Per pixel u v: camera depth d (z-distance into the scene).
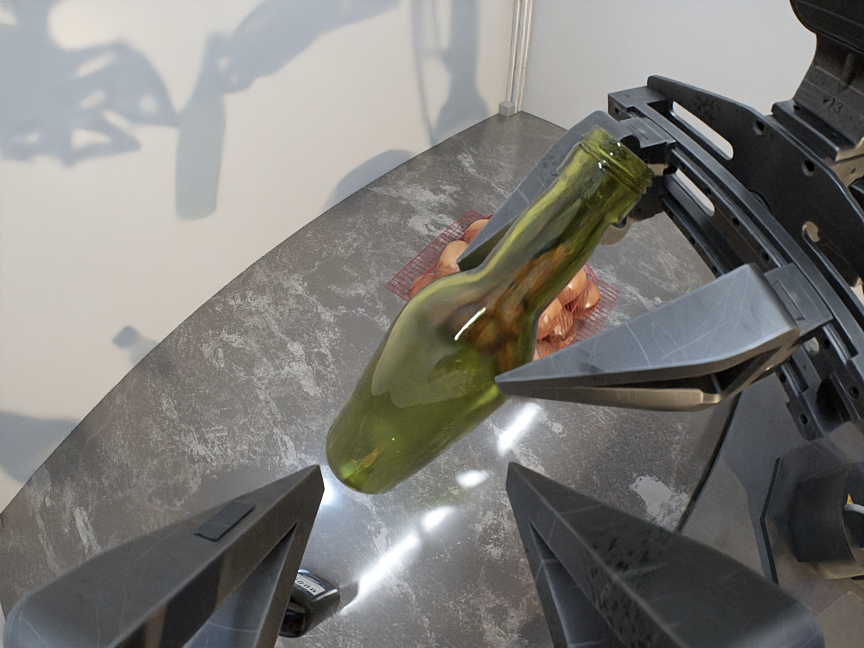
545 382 0.092
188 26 0.244
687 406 0.091
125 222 0.328
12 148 0.179
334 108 0.461
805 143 0.063
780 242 0.071
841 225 0.058
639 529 0.051
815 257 0.072
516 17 0.557
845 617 0.188
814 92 0.059
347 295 0.490
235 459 0.377
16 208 0.210
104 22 0.181
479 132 0.703
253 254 0.521
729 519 0.281
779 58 0.306
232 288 0.508
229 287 0.510
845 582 0.204
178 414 0.405
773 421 0.330
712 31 0.356
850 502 0.198
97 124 0.238
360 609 0.295
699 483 0.338
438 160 0.648
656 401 0.093
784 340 0.058
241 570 0.052
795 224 0.076
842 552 0.183
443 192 0.596
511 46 0.619
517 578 0.308
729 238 0.113
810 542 0.223
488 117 0.739
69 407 0.369
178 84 0.281
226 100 0.337
